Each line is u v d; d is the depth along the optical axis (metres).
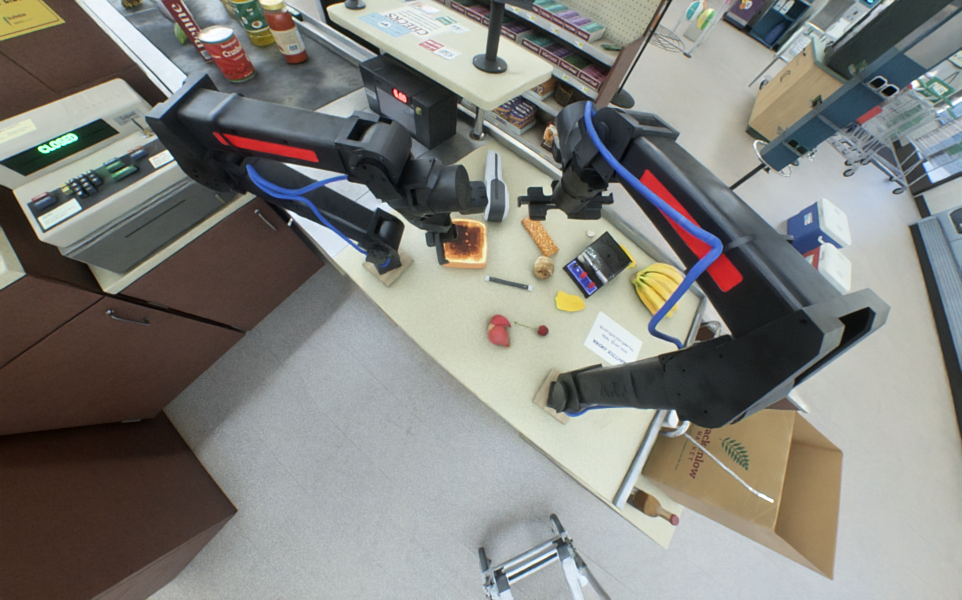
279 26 0.669
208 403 1.049
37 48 0.476
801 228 2.170
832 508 0.474
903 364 1.976
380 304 0.528
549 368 0.539
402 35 0.555
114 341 0.649
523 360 0.537
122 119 0.550
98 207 0.492
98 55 0.553
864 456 1.535
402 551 0.989
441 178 0.300
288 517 0.957
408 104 0.619
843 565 1.232
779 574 1.168
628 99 2.624
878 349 1.980
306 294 1.324
